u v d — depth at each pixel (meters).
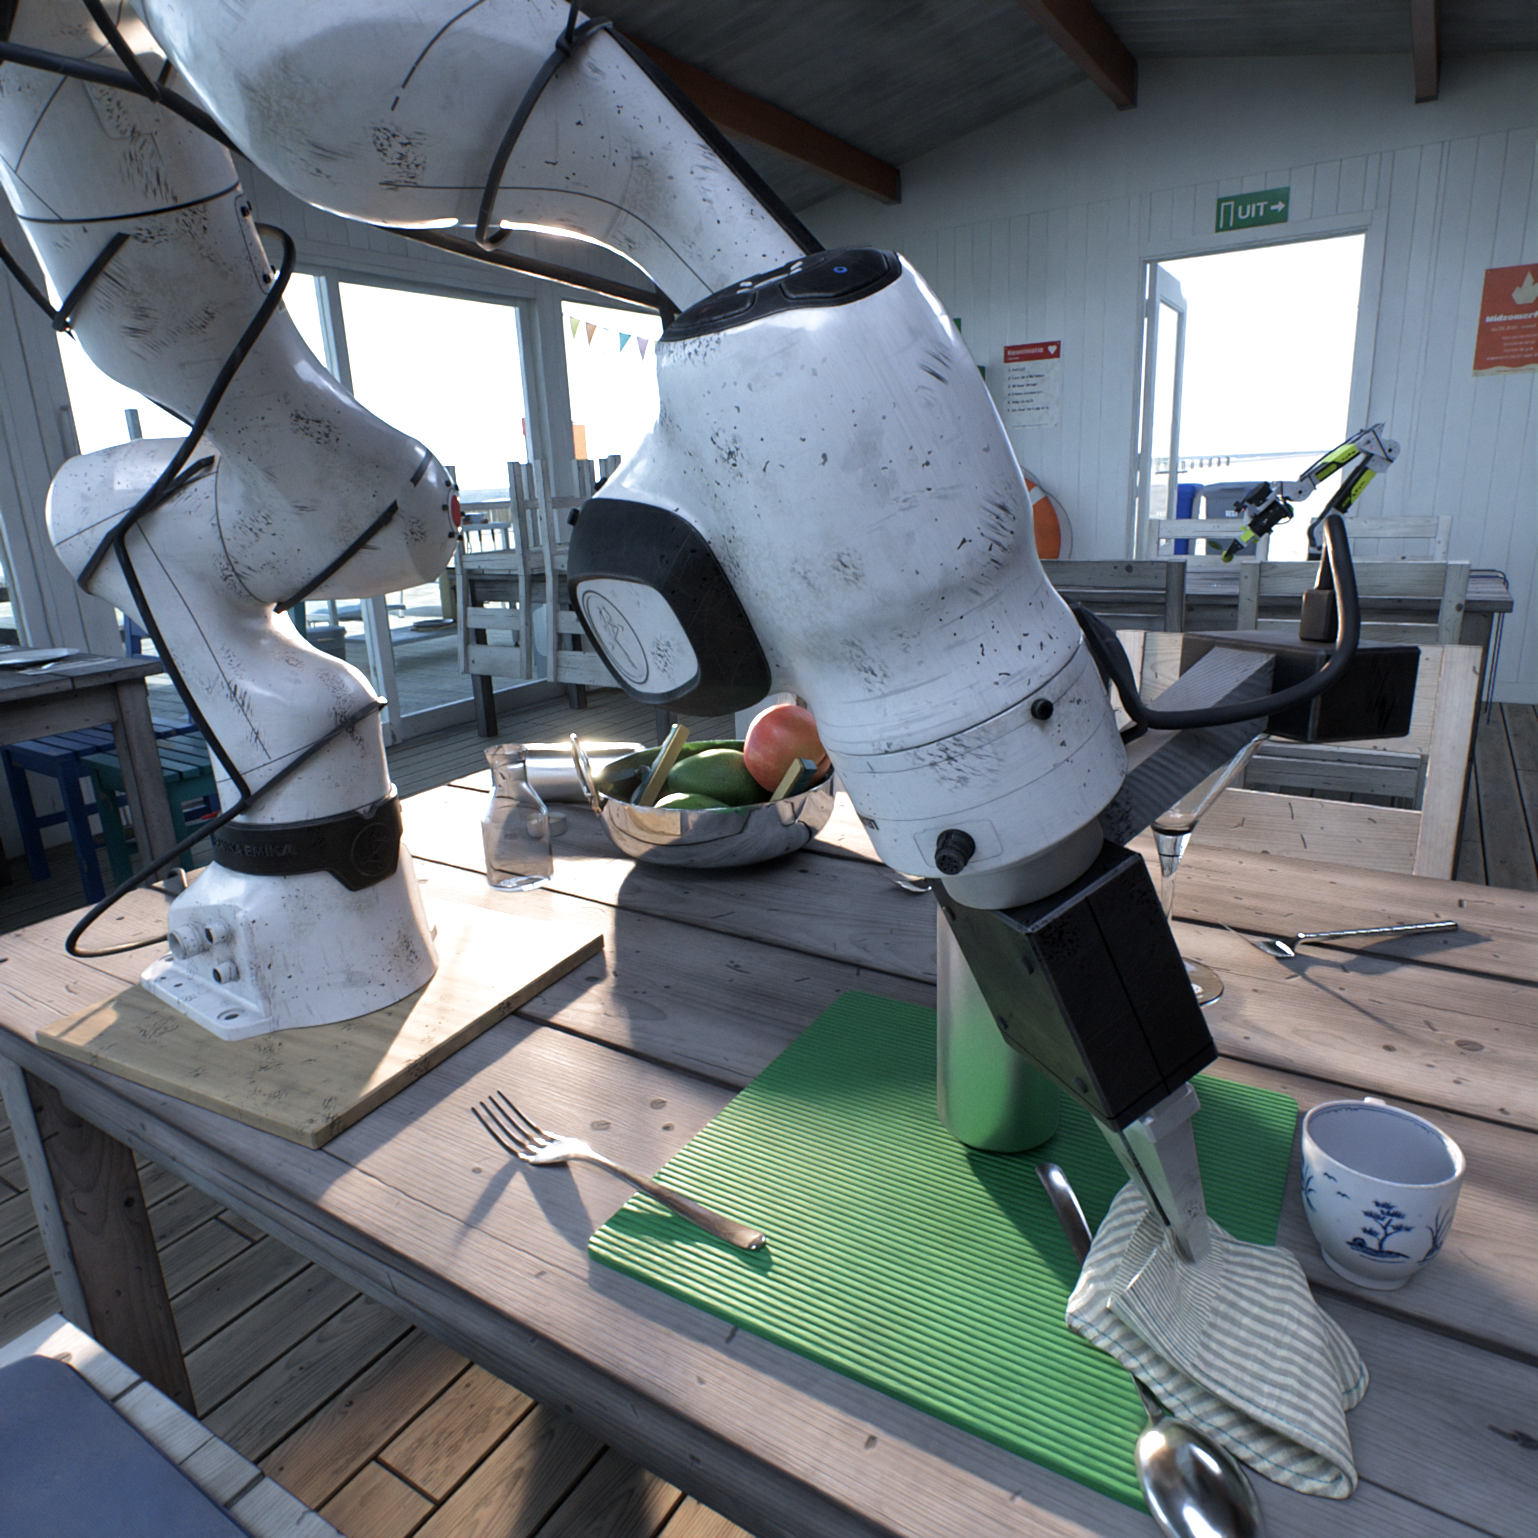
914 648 0.280
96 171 0.489
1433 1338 0.425
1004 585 0.281
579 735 4.696
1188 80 4.583
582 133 0.365
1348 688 0.340
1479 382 4.292
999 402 5.388
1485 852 2.883
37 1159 0.869
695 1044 0.673
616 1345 0.441
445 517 0.653
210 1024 0.688
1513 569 4.386
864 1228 0.497
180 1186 1.726
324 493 0.608
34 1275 1.542
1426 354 4.365
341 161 0.348
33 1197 0.901
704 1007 0.719
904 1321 0.441
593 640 0.377
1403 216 4.291
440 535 0.652
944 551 0.268
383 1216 0.526
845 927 0.837
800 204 5.671
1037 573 0.295
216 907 0.697
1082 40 4.007
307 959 0.686
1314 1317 0.396
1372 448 2.815
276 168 0.357
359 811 0.694
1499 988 0.696
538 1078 0.643
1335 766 2.286
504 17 0.340
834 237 5.651
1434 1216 0.425
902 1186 0.524
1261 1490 0.366
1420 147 4.205
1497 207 4.121
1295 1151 0.543
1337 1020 0.667
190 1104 0.631
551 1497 1.168
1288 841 1.314
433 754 4.482
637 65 0.377
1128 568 2.383
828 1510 0.371
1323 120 4.357
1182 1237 0.402
